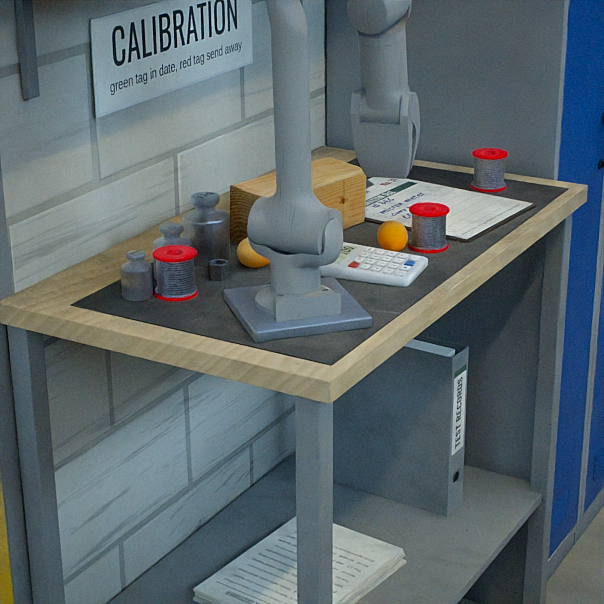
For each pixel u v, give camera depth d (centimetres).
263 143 242.1
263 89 238.9
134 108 207.8
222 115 229.3
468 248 206.2
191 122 221.7
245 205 204.0
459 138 247.0
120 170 207.6
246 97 234.6
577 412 279.2
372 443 252.3
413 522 246.9
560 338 245.0
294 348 172.6
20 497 200.3
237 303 182.5
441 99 246.2
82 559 217.7
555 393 248.4
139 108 208.9
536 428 251.8
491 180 231.4
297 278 177.9
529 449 261.2
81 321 181.5
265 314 179.0
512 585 273.5
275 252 177.6
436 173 242.1
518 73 237.3
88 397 211.2
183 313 183.4
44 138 191.3
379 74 188.7
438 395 240.8
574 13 234.1
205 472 245.7
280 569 228.7
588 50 243.9
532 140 240.1
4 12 179.8
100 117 201.0
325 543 175.9
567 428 275.2
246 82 233.7
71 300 188.4
